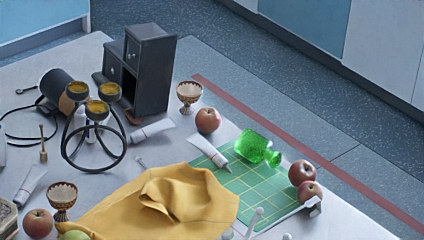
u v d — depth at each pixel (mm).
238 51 4501
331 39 4258
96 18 4669
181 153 2388
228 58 4449
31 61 2686
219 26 4679
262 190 2286
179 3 4841
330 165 3838
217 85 4258
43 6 4256
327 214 2234
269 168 2356
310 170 2269
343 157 3887
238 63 4416
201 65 4384
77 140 2406
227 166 2329
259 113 4102
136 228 2145
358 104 4203
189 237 2134
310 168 2271
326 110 4151
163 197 2225
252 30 4667
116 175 2303
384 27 3991
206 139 2441
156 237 2113
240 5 4748
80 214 2183
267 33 4652
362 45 4126
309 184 2227
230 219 2192
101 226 2137
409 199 3697
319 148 3926
